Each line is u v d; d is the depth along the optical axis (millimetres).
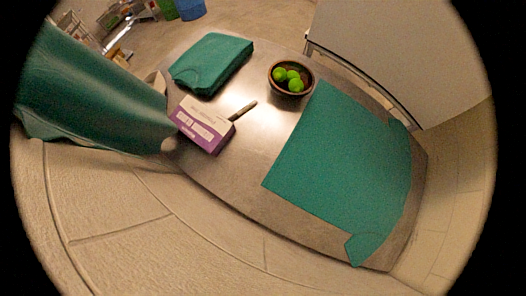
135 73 1626
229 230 295
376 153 462
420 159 443
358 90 539
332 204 426
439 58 139
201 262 143
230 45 541
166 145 497
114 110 202
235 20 1812
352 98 524
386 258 338
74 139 122
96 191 108
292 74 471
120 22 2710
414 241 301
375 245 365
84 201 77
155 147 416
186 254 141
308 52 650
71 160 92
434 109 299
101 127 200
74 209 56
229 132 454
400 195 407
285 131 497
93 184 111
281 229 418
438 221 212
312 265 288
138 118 273
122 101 231
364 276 273
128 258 74
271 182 452
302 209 432
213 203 412
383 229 380
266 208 437
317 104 516
